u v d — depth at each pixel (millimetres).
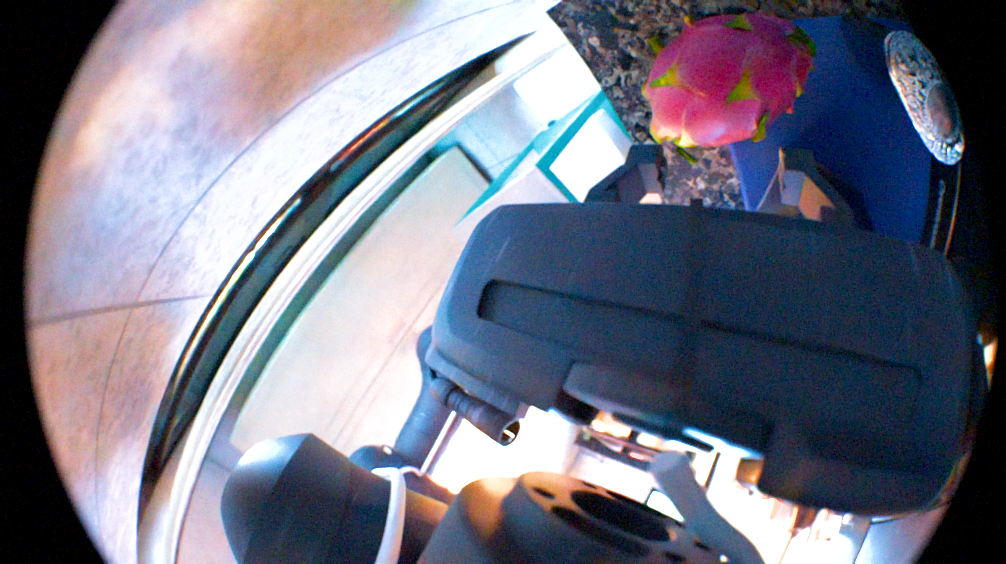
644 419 60
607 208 98
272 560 59
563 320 89
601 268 87
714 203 225
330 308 1183
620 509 75
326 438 1138
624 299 78
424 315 1477
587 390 62
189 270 81
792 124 124
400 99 206
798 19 64
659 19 128
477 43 204
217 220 84
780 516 667
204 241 82
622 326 77
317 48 57
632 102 196
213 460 966
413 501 125
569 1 147
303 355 1099
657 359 67
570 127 623
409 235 1417
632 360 71
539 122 1258
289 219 708
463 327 107
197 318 124
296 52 51
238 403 1143
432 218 1491
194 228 67
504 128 1388
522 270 105
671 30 131
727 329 60
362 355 1276
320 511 86
